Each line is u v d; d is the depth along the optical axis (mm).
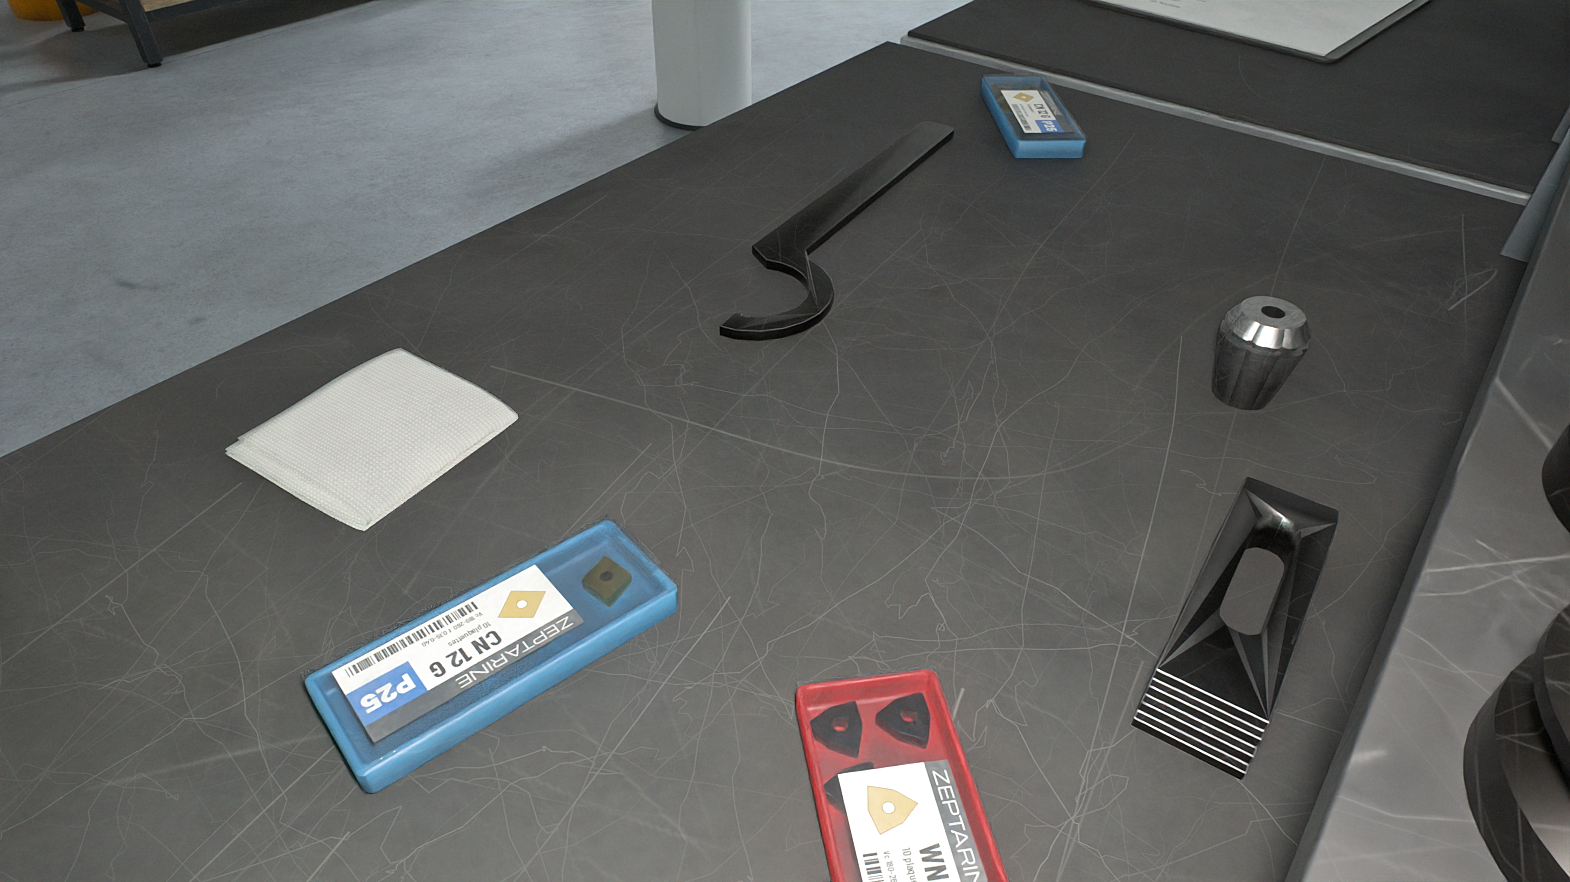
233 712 288
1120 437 389
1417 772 149
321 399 394
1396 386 417
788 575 331
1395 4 810
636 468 371
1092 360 429
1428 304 467
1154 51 730
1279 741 285
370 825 262
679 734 284
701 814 266
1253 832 264
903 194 547
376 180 2822
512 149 2993
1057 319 453
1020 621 318
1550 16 806
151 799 267
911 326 447
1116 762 279
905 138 592
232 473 367
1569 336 240
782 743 283
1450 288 478
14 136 3020
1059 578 332
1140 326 449
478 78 3433
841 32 3851
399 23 3867
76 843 257
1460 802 146
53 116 3139
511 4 4066
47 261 2458
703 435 387
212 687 295
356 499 352
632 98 3312
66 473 365
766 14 4008
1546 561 183
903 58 712
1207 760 278
